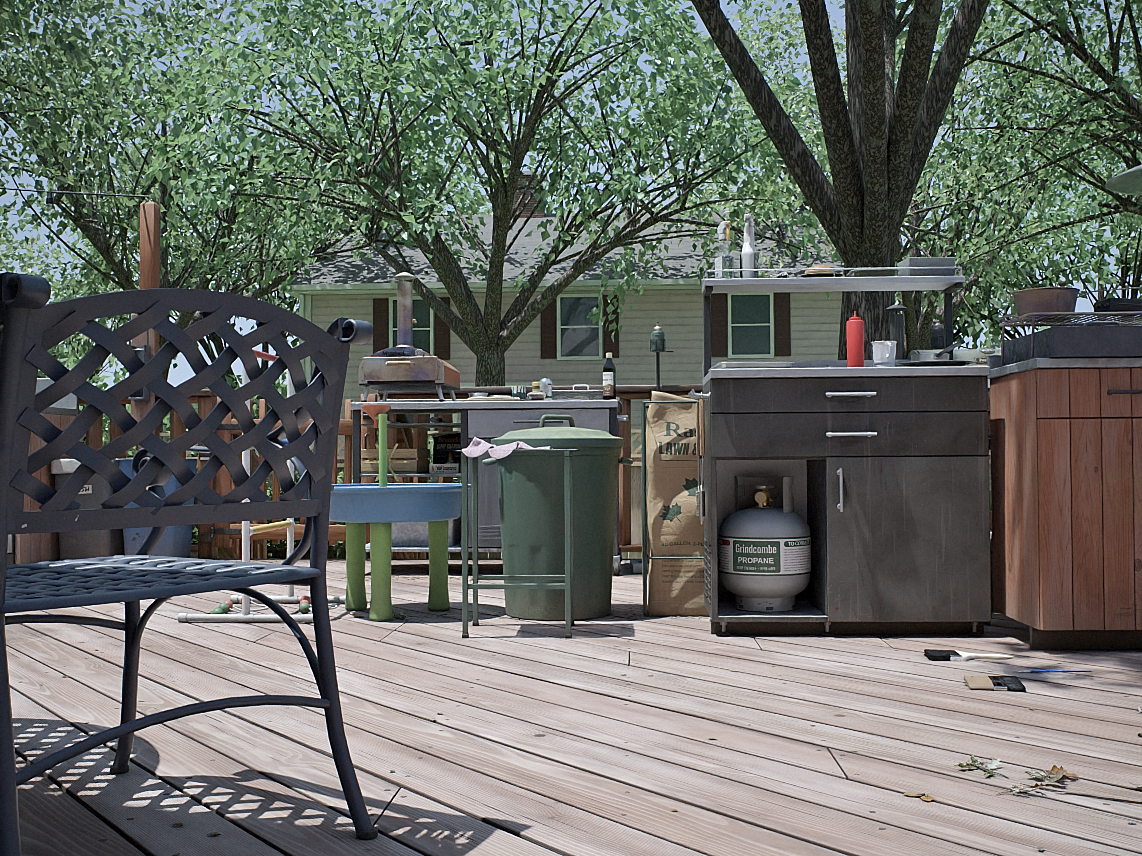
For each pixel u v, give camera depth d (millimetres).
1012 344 3671
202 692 2867
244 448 1632
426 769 2149
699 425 3839
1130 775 2060
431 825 1818
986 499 3647
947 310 4050
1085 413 3335
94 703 2738
